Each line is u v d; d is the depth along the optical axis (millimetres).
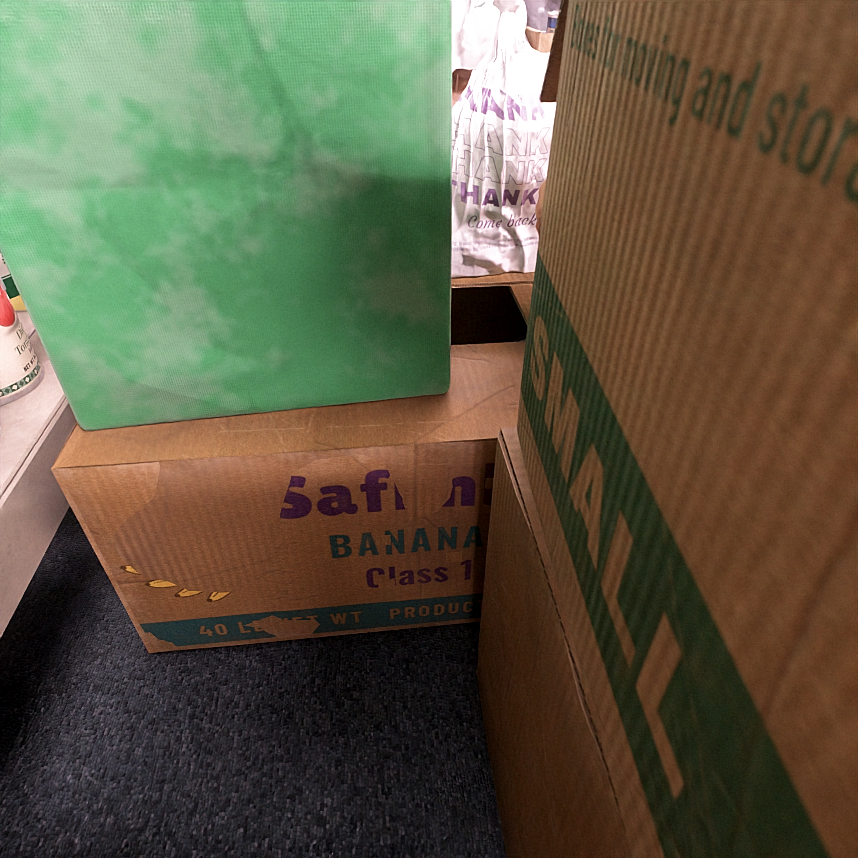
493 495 412
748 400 122
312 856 455
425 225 411
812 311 102
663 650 170
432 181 394
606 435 209
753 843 127
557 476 281
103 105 331
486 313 829
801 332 105
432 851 458
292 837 464
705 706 146
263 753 513
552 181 275
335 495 468
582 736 250
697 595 146
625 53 181
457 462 460
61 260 375
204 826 470
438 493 480
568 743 269
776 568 114
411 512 490
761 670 120
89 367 421
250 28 325
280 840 463
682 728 160
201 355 431
